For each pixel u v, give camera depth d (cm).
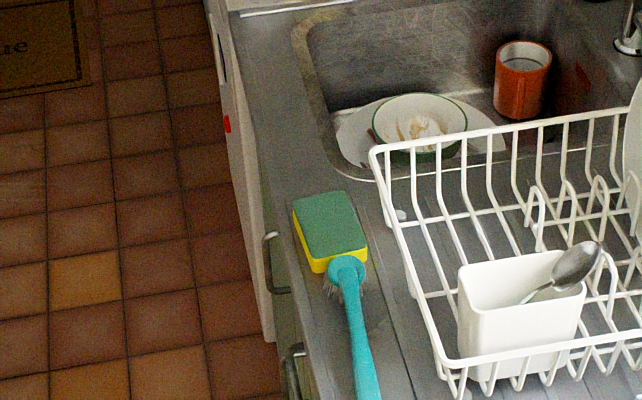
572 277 102.1
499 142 158.2
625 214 126.2
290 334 167.0
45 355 228.5
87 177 268.1
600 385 109.4
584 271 101.4
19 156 274.7
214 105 286.7
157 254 248.3
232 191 262.5
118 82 295.3
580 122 154.9
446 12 160.4
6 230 255.8
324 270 121.3
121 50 305.9
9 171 270.7
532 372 107.8
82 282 243.0
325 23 157.4
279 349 204.5
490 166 126.1
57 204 261.5
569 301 100.4
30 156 274.5
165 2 322.5
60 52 305.1
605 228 125.0
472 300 106.9
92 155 274.0
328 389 109.4
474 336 102.3
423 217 127.4
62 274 244.9
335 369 111.9
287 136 138.9
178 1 322.6
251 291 239.0
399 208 128.3
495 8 161.6
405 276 120.8
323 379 110.3
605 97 146.1
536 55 164.3
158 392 220.5
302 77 147.4
